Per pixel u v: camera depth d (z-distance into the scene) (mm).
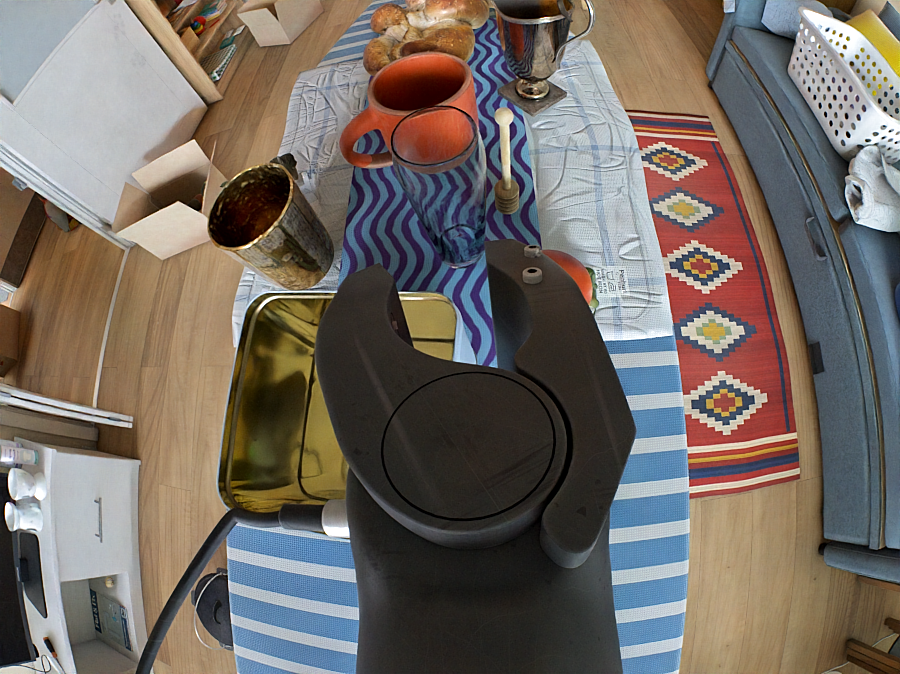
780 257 1155
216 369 1356
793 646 759
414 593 71
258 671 248
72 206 1243
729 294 1148
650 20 1611
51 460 855
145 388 1391
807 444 966
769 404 1026
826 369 900
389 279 141
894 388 603
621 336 288
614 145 339
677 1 1661
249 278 355
